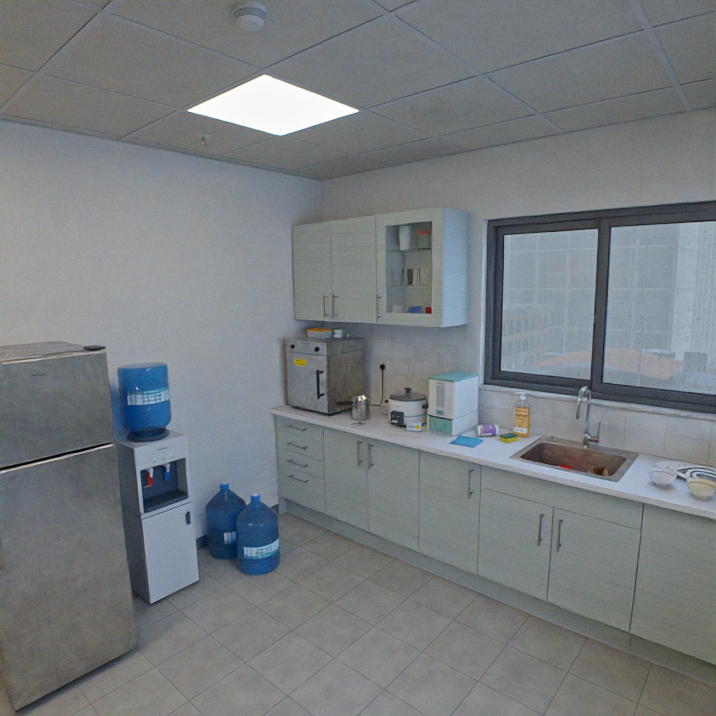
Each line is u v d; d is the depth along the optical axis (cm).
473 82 197.2
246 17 138.7
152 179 284.6
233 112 227.5
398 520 304.8
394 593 281.4
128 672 221.3
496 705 202.1
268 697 208.2
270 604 272.4
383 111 231.2
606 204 256.9
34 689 197.6
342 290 342.0
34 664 197.2
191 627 253.1
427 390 346.2
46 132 240.1
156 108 219.9
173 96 206.7
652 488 215.1
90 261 262.9
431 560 300.1
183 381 312.4
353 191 367.2
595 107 224.6
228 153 299.5
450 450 271.2
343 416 344.6
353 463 323.9
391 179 343.8
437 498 283.5
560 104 221.5
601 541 225.4
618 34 155.8
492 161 294.6
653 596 212.9
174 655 232.8
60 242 250.6
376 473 311.8
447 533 281.9
